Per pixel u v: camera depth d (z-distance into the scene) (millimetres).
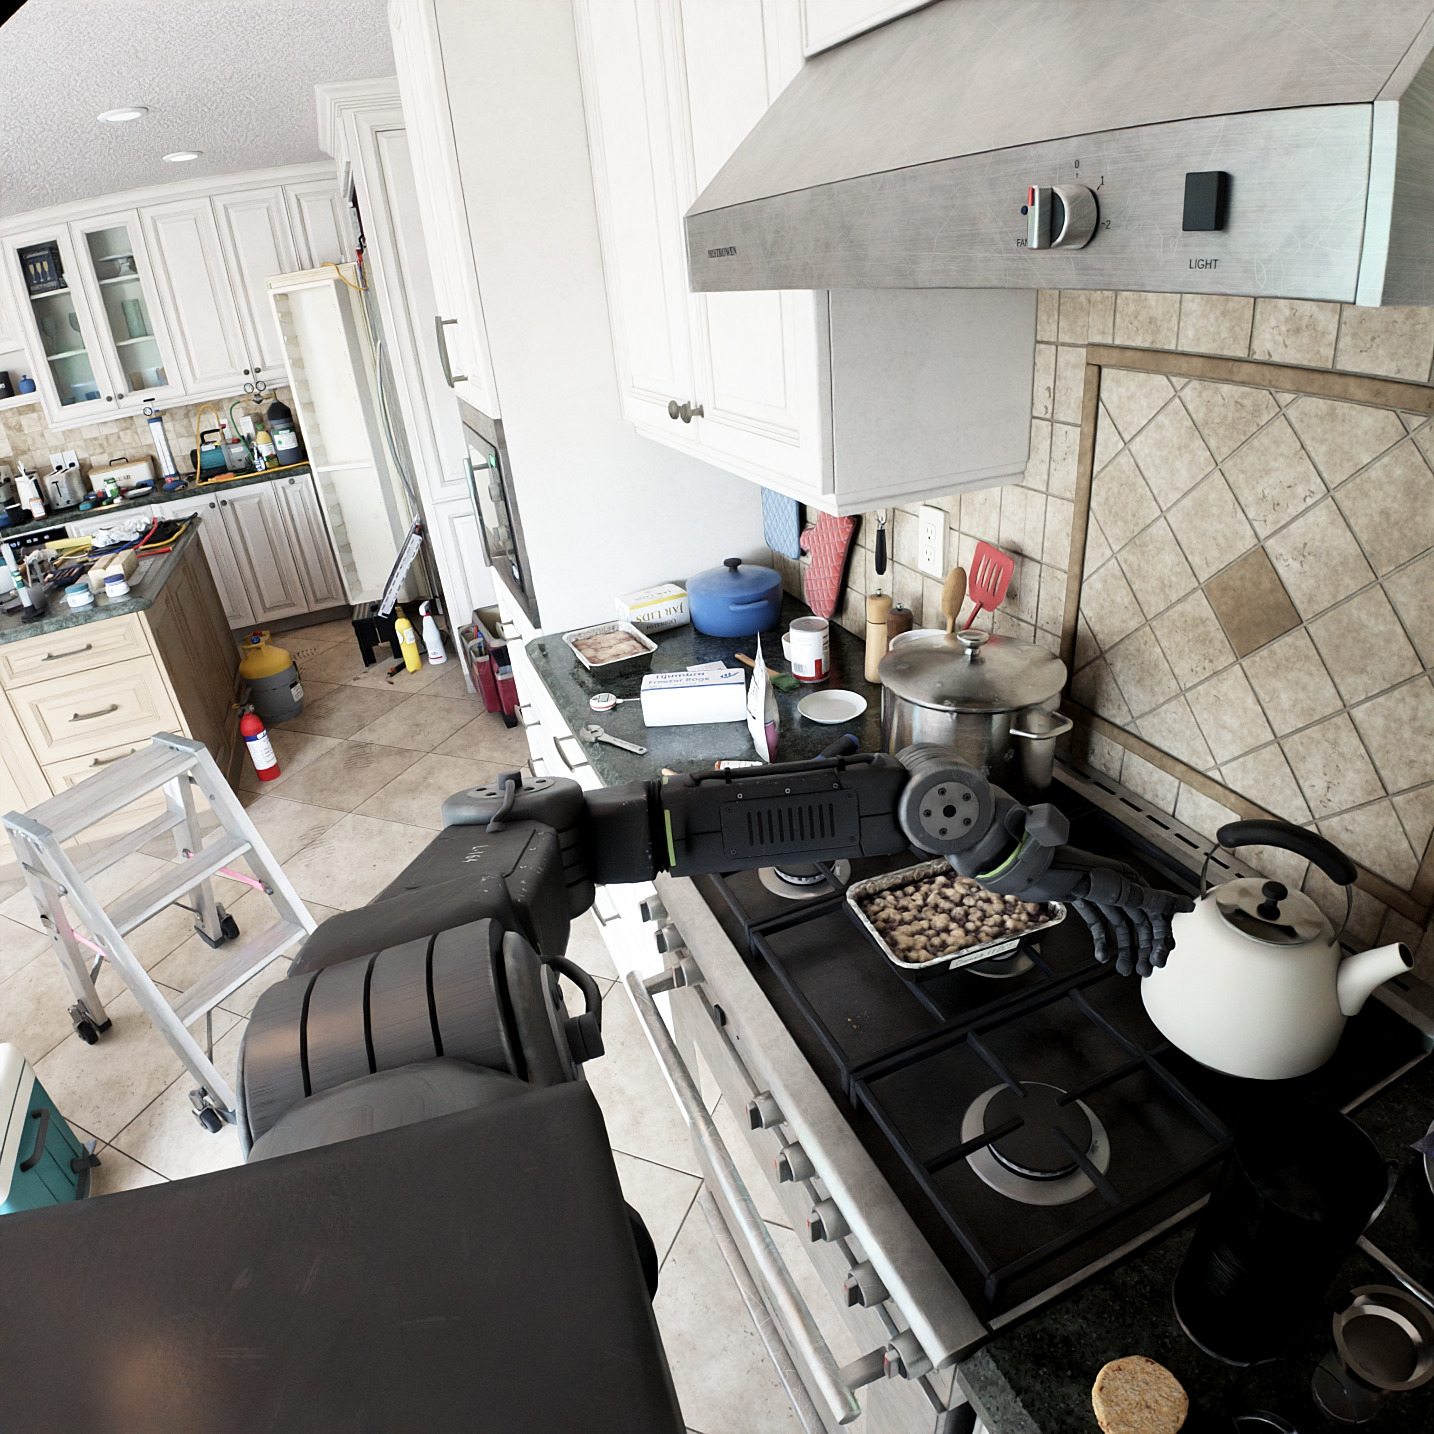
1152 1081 849
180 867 1986
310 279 4118
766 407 1244
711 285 908
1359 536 824
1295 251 344
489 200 1614
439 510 3609
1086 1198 747
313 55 2409
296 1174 174
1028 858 592
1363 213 311
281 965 2457
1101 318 1053
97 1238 161
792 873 1156
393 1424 130
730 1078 1105
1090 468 1141
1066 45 488
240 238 4292
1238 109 345
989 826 593
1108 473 1117
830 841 597
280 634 4973
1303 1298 544
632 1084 2009
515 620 2334
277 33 2131
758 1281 1316
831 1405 748
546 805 547
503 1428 130
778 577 1950
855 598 1843
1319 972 754
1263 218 352
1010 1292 682
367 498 4661
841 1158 792
